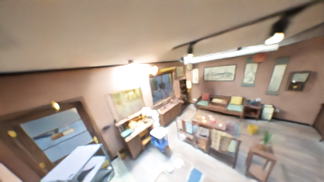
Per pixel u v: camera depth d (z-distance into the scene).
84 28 0.461
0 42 0.465
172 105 3.989
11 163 1.406
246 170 1.803
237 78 3.625
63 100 1.728
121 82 2.503
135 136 2.428
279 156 2.129
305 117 2.814
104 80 2.191
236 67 3.527
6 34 0.416
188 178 1.383
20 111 1.394
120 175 2.222
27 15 0.325
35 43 0.544
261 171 1.784
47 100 1.584
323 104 2.479
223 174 1.950
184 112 4.719
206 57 4.118
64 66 1.472
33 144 1.537
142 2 0.343
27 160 1.504
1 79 1.258
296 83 2.681
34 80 1.458
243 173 1.917
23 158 1.473
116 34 0.583
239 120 3.460
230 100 4.019
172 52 1.670
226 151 1.912
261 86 3.238
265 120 3.329
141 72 2.942
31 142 1.519
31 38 0.482
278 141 2.486
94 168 1.818
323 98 2.493
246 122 3.369
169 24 0.553
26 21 0.353
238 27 0.756
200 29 0.713
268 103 3.197
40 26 0.395
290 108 2.957
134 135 2.411
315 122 2.678
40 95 1.522
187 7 0.413
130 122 2.696
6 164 1.375
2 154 1.340
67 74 1.720
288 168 1.891
